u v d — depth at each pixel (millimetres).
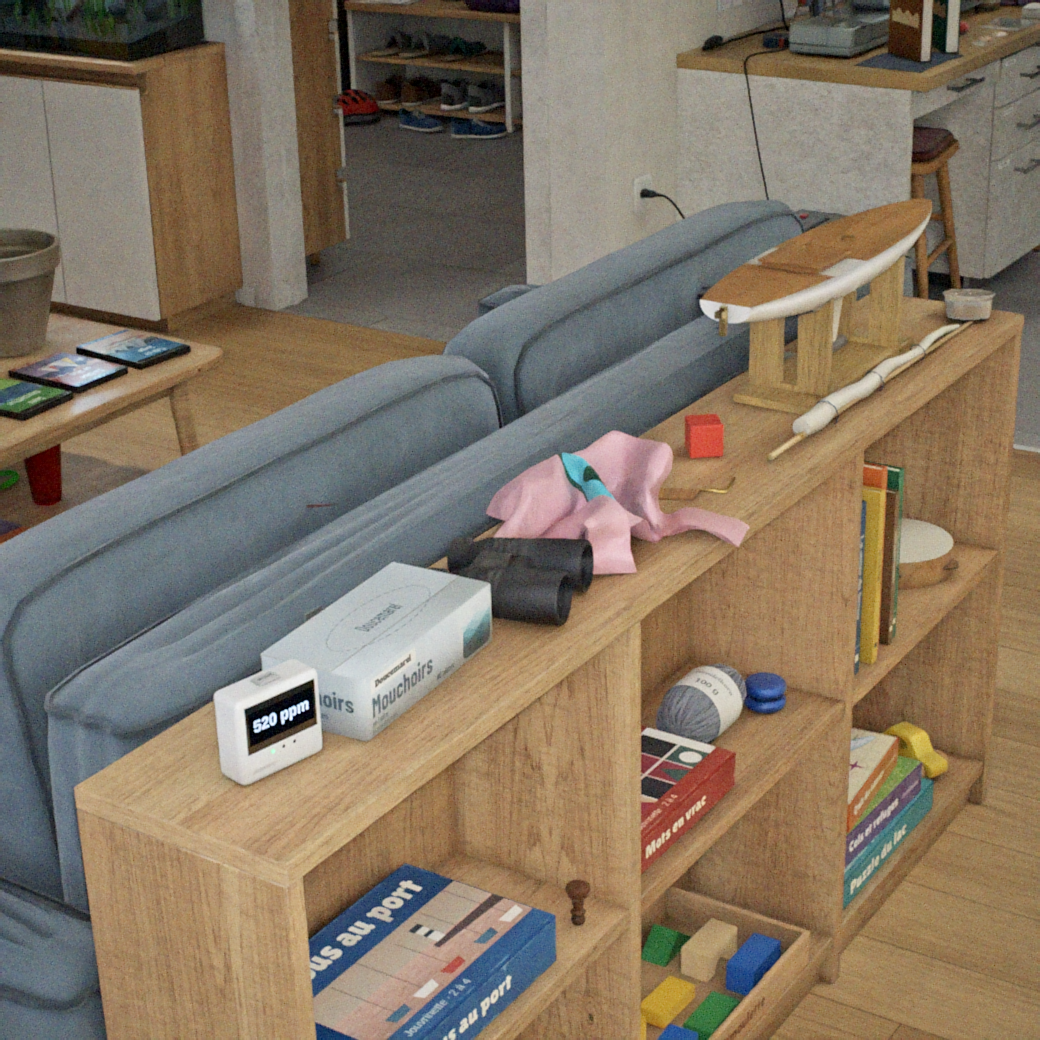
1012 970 2782
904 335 2807
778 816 2716
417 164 7282
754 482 2327
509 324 2665
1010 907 2922
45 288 3985
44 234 4066
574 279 2835
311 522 2292
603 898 2190
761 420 2512
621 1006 2231
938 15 5086
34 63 5371
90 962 1852
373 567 2127
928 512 3055
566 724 2133
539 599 1969
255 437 2283
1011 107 5480
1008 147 5521
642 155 5087
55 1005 1808
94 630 2018
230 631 1993
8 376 3902
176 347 3994
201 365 3954
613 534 2114
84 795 1728
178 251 5476
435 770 1776
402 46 8029
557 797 2176
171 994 1759
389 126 7885
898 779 2916
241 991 1702
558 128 4978
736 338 2765
